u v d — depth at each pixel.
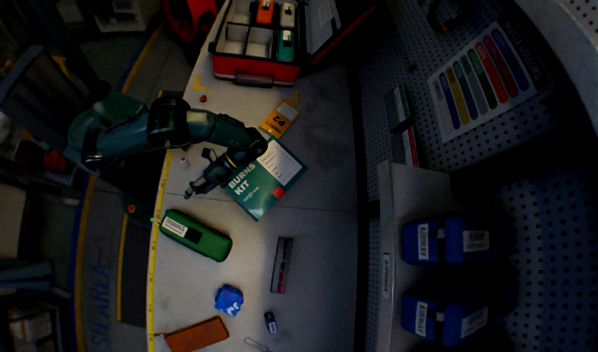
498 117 0.328
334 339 0.617
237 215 0.662
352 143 0.863
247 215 0.671
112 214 1.240
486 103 0.353
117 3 1.237
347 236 0.741
